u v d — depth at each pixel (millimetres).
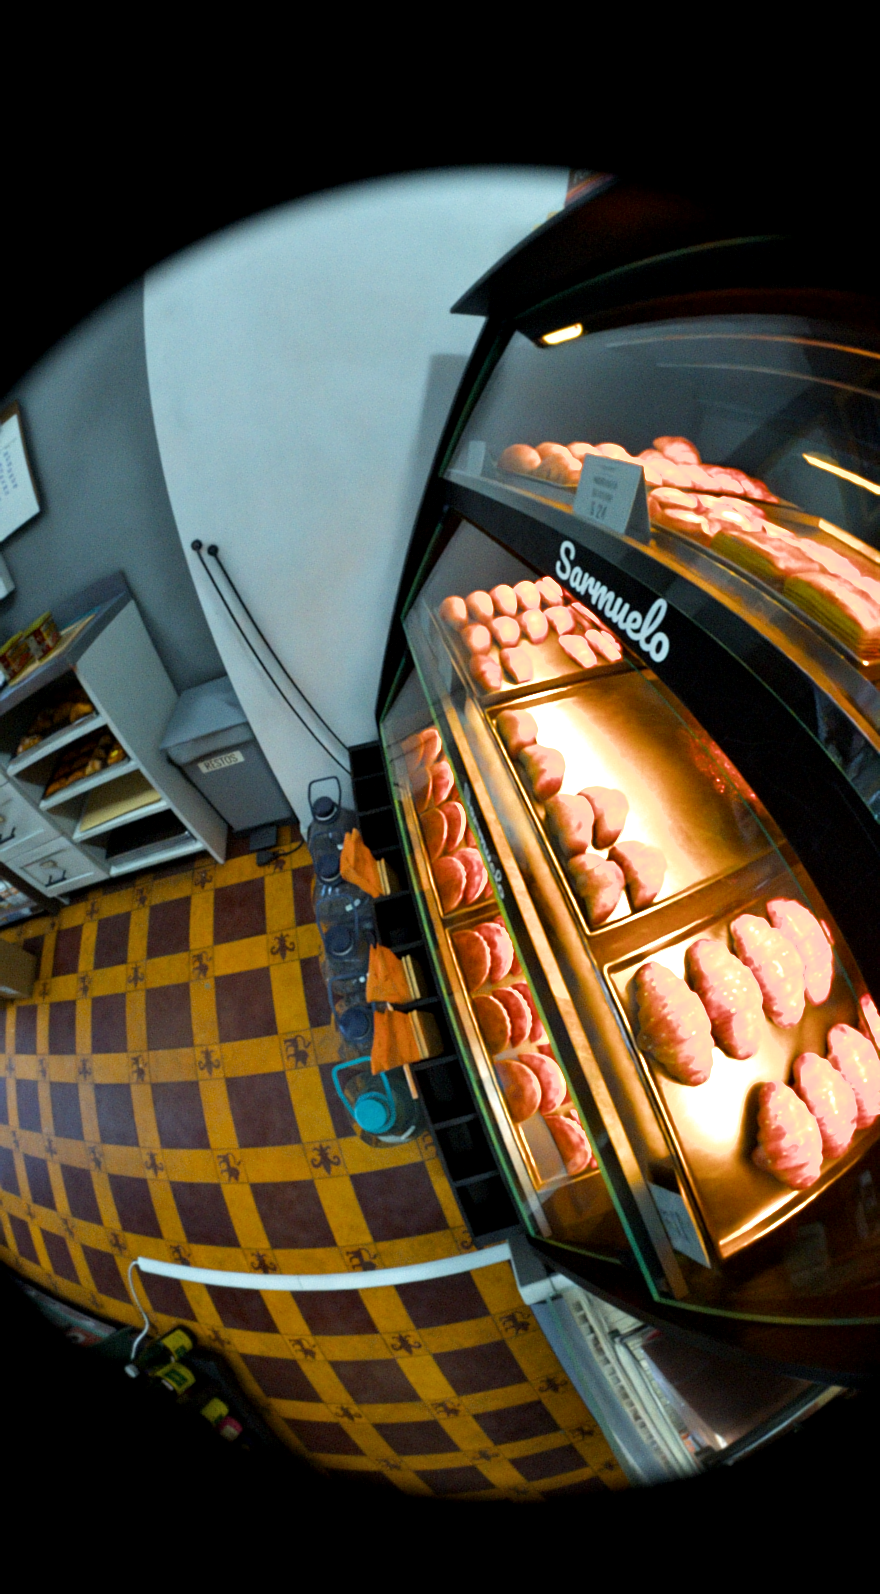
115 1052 669
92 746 677
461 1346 384
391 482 454
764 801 145
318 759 904
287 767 882
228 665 605
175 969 866
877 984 96
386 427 368
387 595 634
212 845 1020
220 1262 408
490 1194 493
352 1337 358
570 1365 180
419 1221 610
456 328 241
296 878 1091
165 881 1014
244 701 686
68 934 818
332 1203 603
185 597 672
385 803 877
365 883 629
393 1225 595
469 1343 393
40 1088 477
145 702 693
